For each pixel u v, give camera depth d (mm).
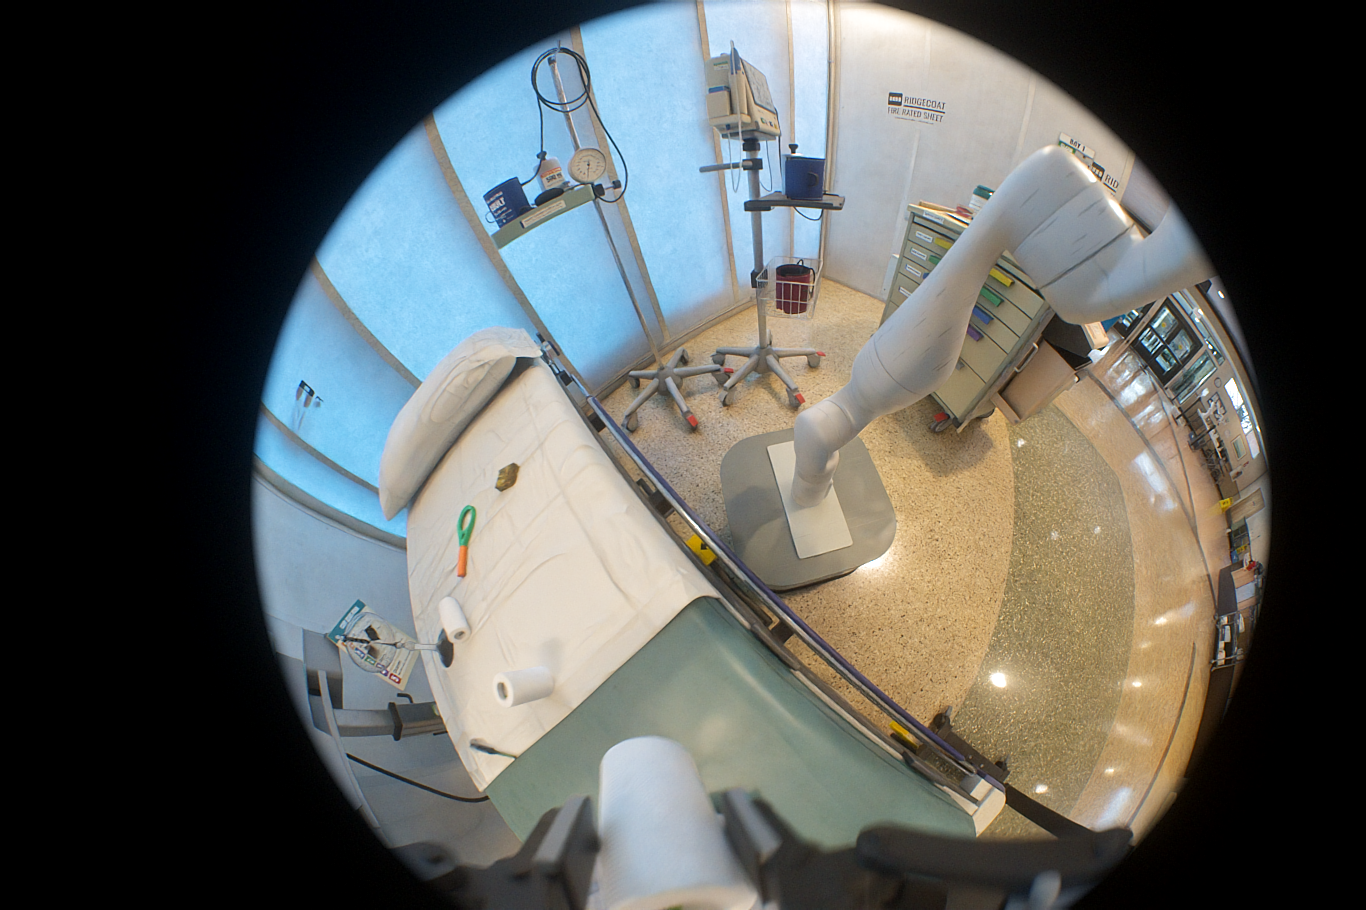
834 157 876
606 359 1199
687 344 1489
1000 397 743
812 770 208
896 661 785
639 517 359
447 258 305
